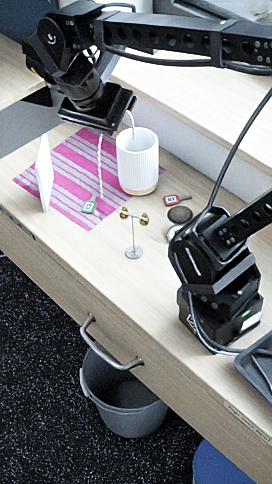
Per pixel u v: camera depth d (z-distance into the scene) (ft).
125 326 3.451
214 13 4.152
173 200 3.858
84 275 3.526
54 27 2.577
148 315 3.334
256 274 3.040
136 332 3.389
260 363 3.098
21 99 4.794
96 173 4.066
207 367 3.113
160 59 2.303
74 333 6.582
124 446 5.728
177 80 3.986
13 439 5.800
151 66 4.107
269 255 3.569
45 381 6.214
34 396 6.105
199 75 4.018
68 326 6.642
